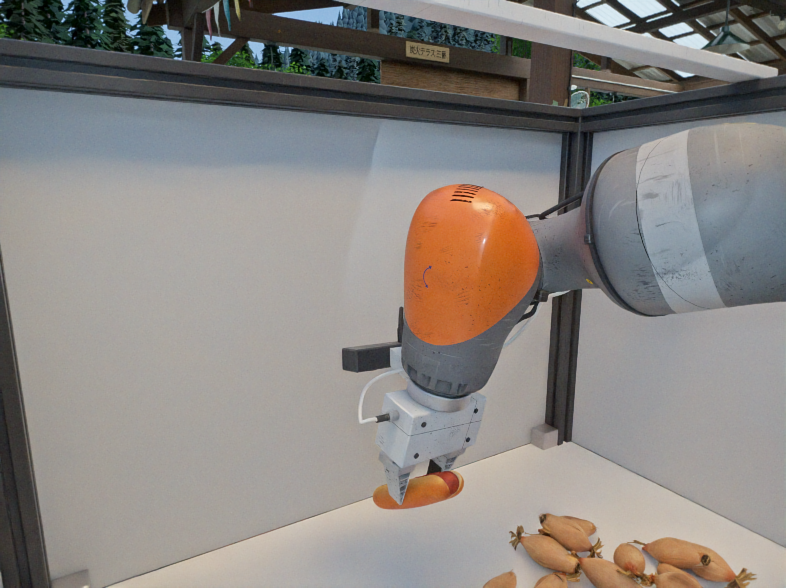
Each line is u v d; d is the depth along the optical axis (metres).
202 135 0.646
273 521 0.788
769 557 0.730
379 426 0.561
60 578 0.642
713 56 0.617
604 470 0.960
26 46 0.512
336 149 0.740
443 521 0.811
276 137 0.694
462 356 0.498
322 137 0.727
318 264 0.756
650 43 0.555
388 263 0.817
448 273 0.465
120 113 0.597
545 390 1.063
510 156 0.910
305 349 0.768
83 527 0.651
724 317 0.790
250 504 0.764
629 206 0.365
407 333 0.526
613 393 0.973
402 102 0.748
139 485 0.677
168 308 0.659
